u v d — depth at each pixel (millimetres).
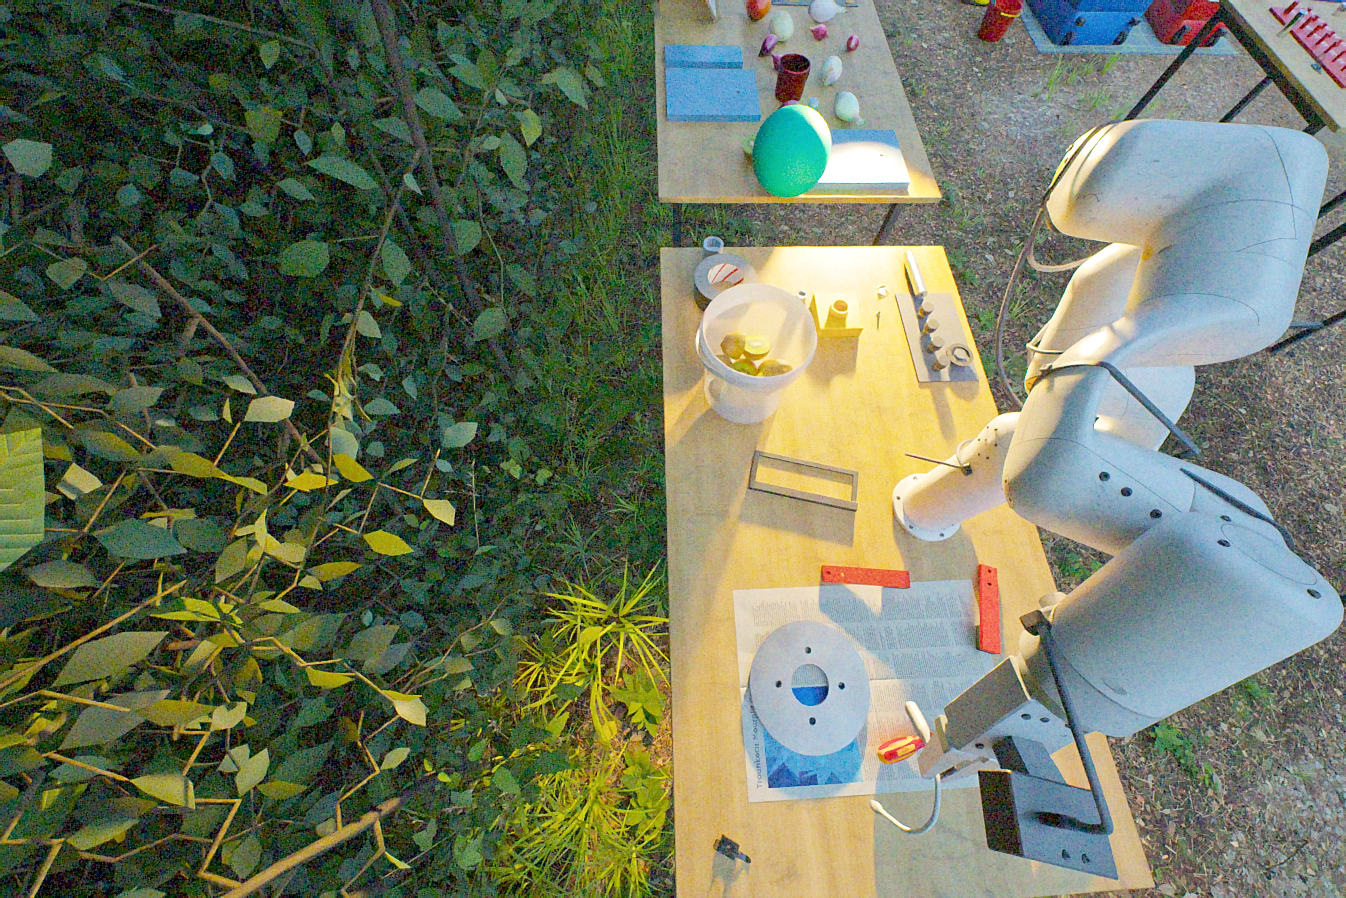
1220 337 306
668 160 1174
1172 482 280
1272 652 221
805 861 642
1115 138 354
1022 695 315
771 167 1024
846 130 1218
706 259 987
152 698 429
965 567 806
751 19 1432
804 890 630
